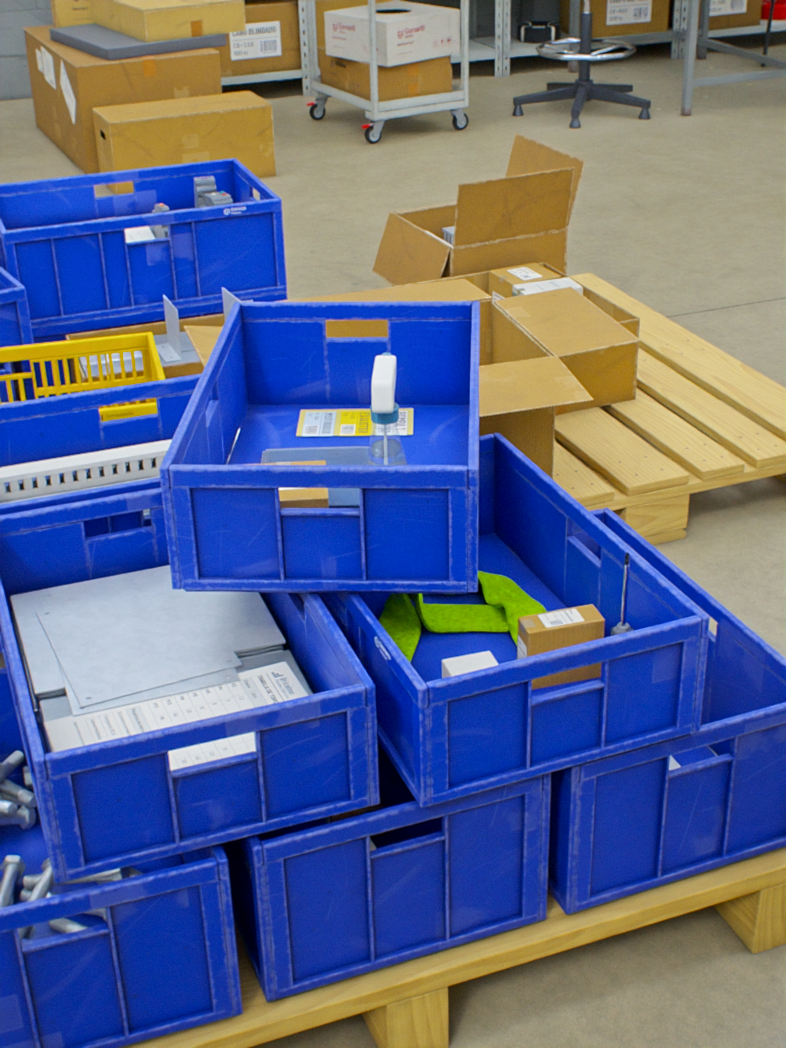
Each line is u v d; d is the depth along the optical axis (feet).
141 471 7.307
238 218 10.369
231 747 5.368
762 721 5.845
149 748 4.872
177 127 17.563
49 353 9.054
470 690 5.143
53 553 6.425
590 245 15.462
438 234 12.359
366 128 20.488
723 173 17.910
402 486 5.362
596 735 5.511
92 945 5.137
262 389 7.166
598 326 9.059
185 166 11.336
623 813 5.811
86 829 4.962
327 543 5.523
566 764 5.481
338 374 7.106
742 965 6.324
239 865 5.688
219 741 5.403
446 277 11.377
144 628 6.093
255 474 5.371
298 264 15.121
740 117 20.548
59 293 10.136
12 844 6.368
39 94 20.308
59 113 19.293
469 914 5.756
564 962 6.364
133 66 18.041
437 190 17.527
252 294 10.630
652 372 11.065
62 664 5.865
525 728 5.349
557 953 6.412
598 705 5.447
